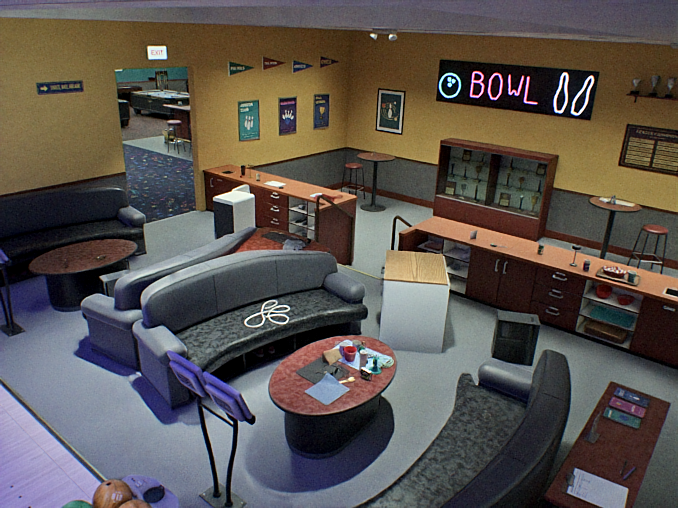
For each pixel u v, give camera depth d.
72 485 3.713
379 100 11.319
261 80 9.735
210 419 4.433
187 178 11.474
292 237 6.199
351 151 12.153
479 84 9.875
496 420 3.870
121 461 3.954
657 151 8.374
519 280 6.151
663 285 5.494
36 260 5.952
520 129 9.648
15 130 6.759
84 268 5.806
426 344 5.466
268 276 5.403
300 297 5.558
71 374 4.916
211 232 8.497
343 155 12.190
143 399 4.633
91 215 7.382
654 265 8.795
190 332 4.839
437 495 3.214
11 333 5.503
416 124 10.937
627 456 3.116
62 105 7.135
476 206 10.131
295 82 10.414
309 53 10.500
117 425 4.314
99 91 7.479
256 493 3.736
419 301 5.296
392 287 5.270
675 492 3.851
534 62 9.177
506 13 1.751
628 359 5.505
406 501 3.161
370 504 3.135
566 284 5.818
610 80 8.522
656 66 8.071
